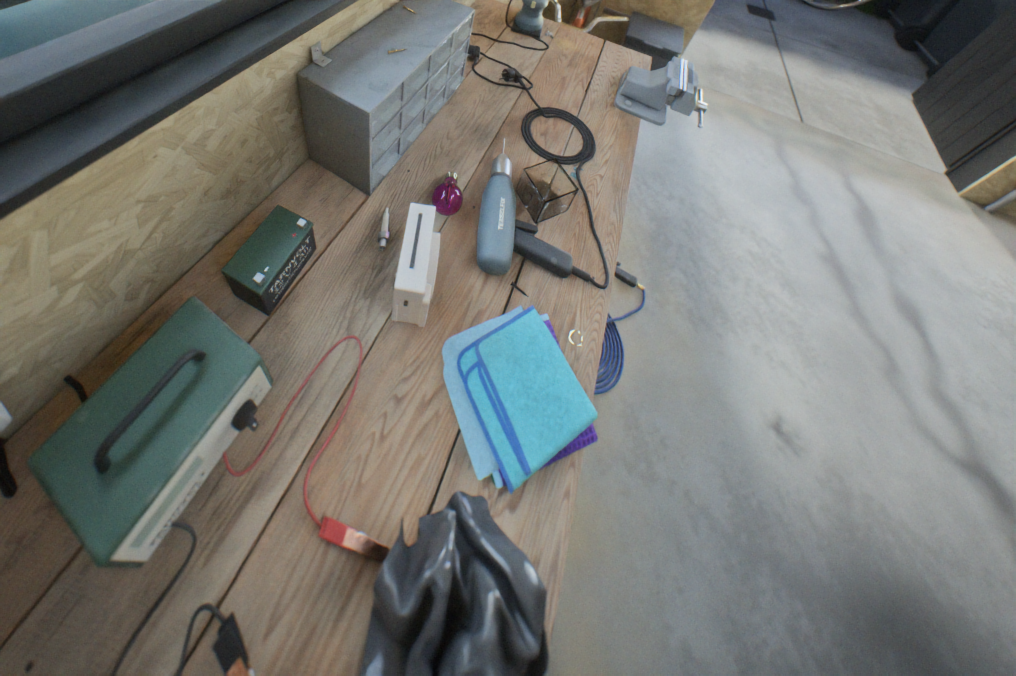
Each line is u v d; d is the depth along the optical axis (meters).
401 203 0.756
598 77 1.145
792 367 1.371
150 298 0.581
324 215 0.720
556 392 0.531
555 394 0.529
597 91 1.093
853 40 3.406
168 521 0.403
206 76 0.495
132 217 0.504
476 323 0.608
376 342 0.575
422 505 0.455
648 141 2.166
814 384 1.338
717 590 0.968
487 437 0.495
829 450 1.204
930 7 3.314
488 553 0.405
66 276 0.455
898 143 2.385
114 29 0.476
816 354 1.412
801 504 1.104
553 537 0.447
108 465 0.378
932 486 1.164
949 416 1.307
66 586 0.387
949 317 1.572
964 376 1.408
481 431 0.504
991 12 2.763
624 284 1.534
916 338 1.494
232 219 0.680
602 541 1.010
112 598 0.385
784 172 2.094
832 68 2.996
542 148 0.897
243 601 0.392
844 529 1.075
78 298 0.479
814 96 2.678
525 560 0.398
